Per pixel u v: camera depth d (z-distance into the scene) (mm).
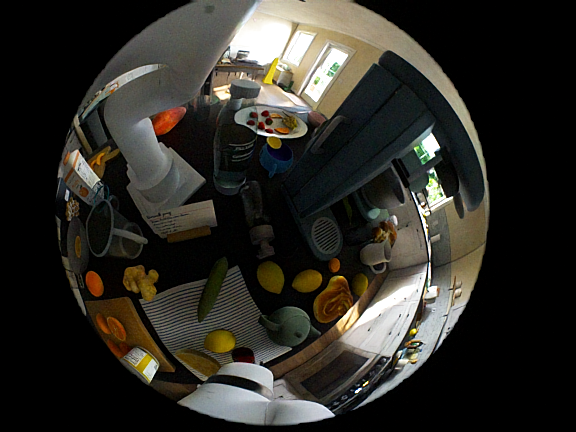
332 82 2039
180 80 58
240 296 266
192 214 236
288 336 194
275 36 1833
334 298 293
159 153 201
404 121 90
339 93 2077
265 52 2426
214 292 225
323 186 263
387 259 340
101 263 126
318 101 2627
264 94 2501
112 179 221
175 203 283
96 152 183
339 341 920
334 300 285
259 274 264
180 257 255
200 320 197
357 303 1301
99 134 458
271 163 382
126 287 145
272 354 213
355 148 176
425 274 827
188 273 248
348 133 177
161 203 264
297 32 1628
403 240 1420
